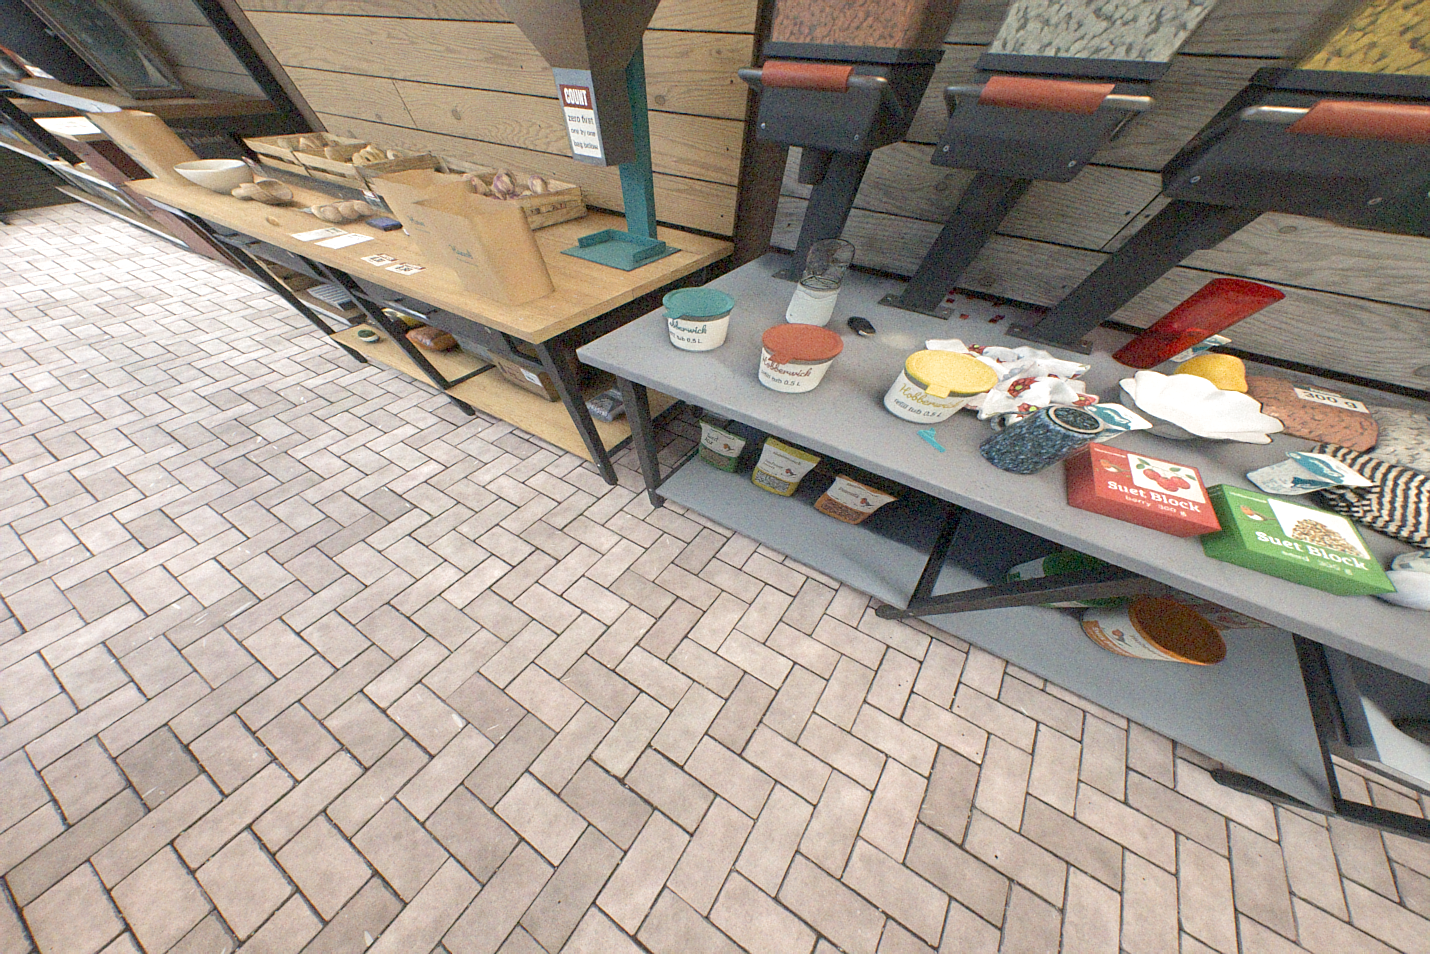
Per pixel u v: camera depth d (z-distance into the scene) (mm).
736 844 785
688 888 741
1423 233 470
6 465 1362
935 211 690
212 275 2398
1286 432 524
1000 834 808
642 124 695
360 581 1128
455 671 976
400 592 1110
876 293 784
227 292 2258
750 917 720
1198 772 890
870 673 1007
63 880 722
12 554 1144
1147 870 779
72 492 1296
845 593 1151
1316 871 787
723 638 1052
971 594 739
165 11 1236
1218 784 876
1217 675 861
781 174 778
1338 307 553
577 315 694
